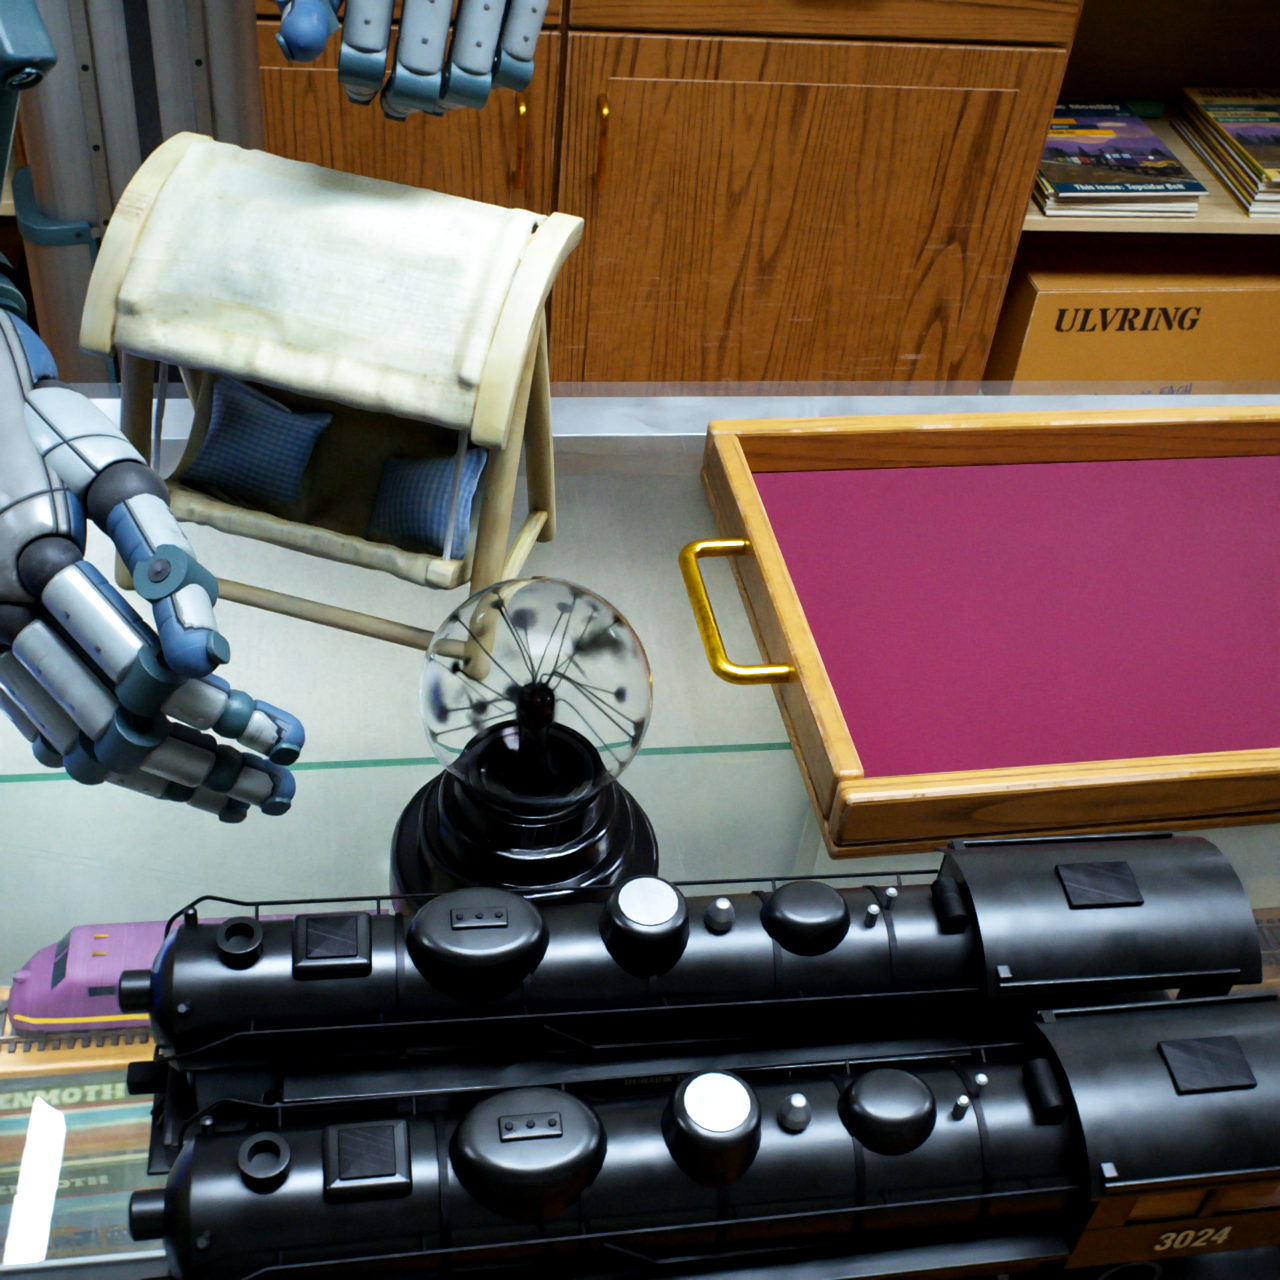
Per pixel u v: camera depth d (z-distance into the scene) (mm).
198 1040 453
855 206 2025
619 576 913
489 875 549
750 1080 488
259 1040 456
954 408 867
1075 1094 440
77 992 743
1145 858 507
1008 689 680
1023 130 1993
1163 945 487
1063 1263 457
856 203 2023
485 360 592
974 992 488
